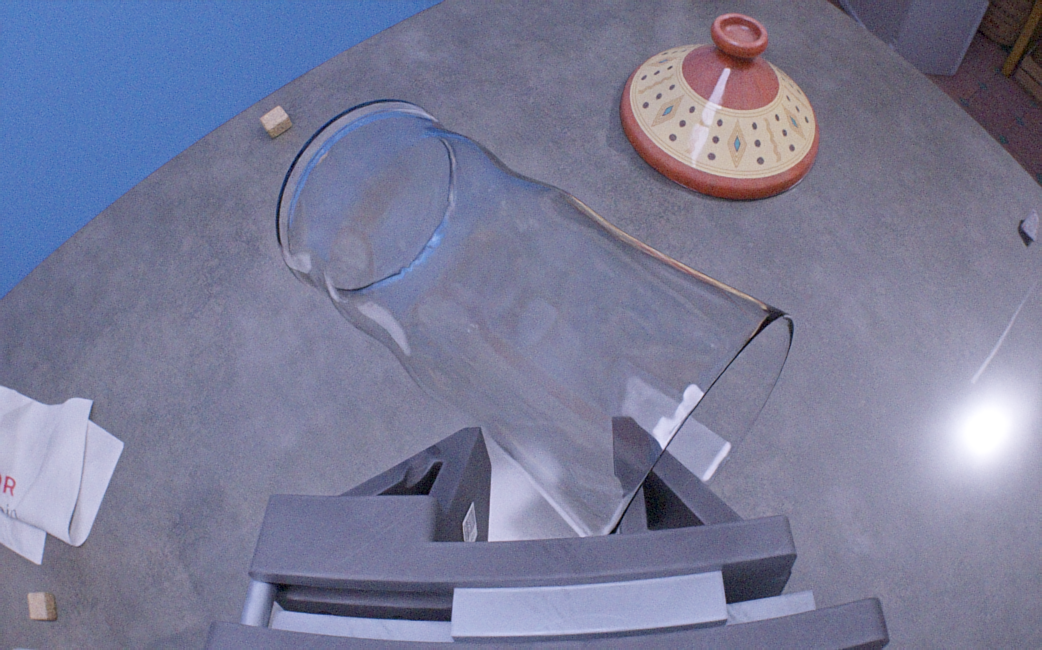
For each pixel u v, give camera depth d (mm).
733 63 546
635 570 84
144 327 588
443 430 516
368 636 88
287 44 686
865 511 448
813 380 505
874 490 455
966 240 552
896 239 560
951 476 449
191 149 699
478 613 85
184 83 631
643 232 585
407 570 89
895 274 543
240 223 635
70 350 584
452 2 775
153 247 635
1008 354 490
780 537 84
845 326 524
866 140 620
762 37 520
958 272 537
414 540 93
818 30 709
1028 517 416
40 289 630
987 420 465
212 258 618
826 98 651
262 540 95
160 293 605
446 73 707
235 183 662
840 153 613
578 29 727
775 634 72
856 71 671
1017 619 375
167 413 541
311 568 90
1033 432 451
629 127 624
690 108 578
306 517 98
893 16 1662
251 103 718
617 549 87
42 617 428
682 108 583
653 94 609
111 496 505
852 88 658
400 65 722
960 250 548
